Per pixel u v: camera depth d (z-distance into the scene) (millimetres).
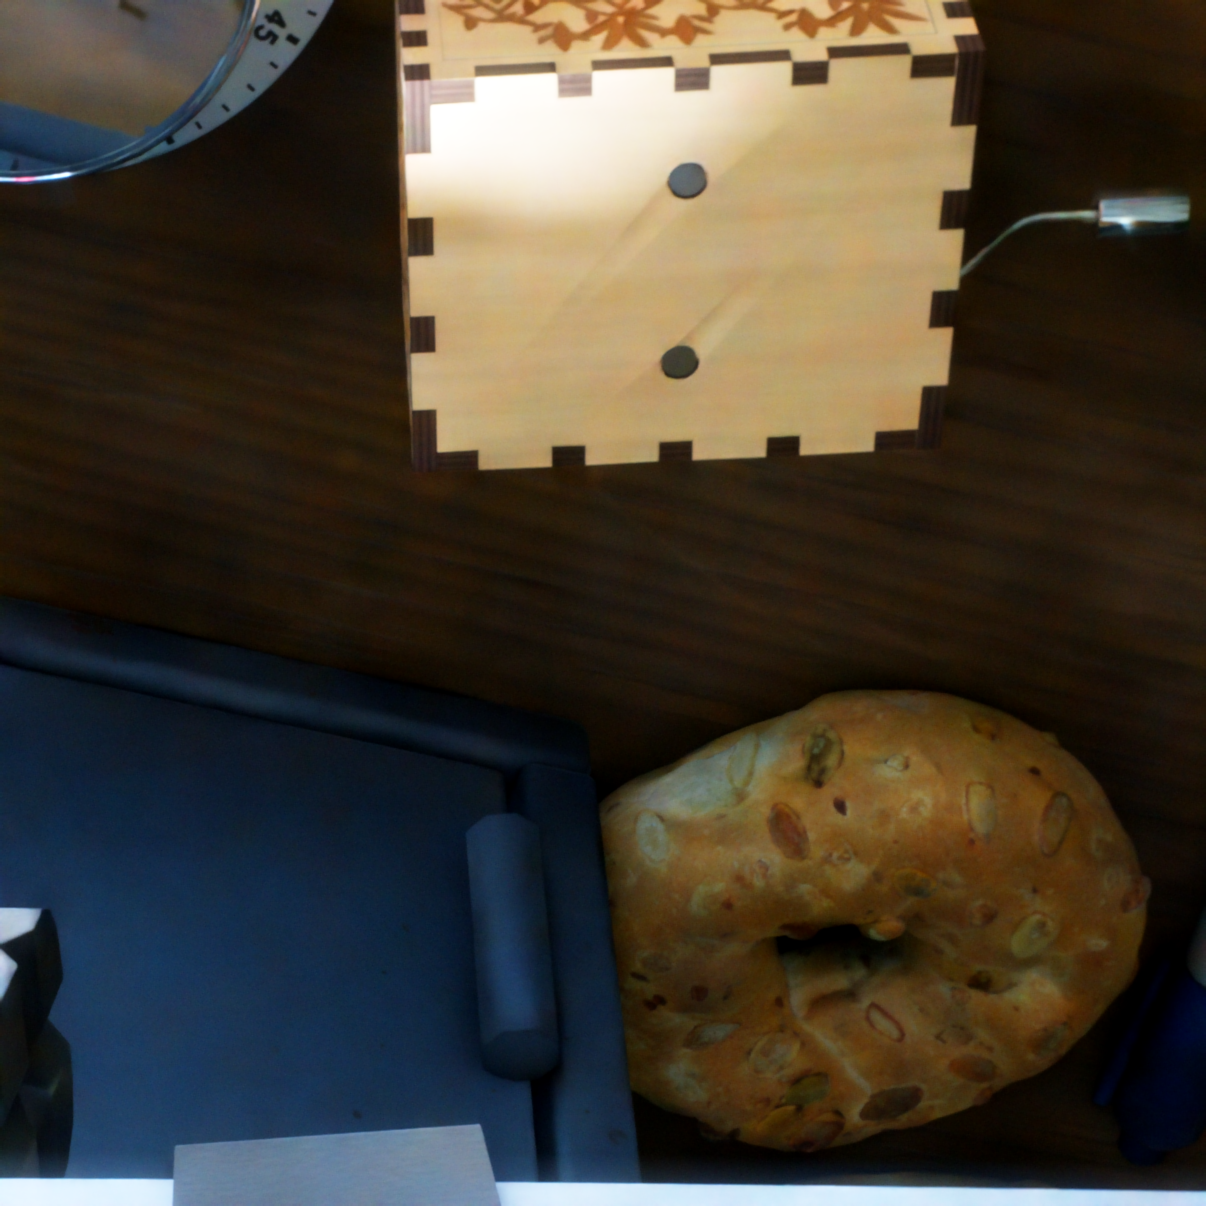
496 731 466
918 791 455
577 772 465
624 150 360
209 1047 406
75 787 432
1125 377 433
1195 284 422
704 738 478
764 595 459
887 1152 548
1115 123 405
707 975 477
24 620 451
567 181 362
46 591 456
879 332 376
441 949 432
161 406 433
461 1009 425
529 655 466
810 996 500
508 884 430
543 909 430
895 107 357
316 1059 410
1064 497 447
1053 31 395
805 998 501
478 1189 132
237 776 444
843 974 499
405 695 465
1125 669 470
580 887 447
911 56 353
